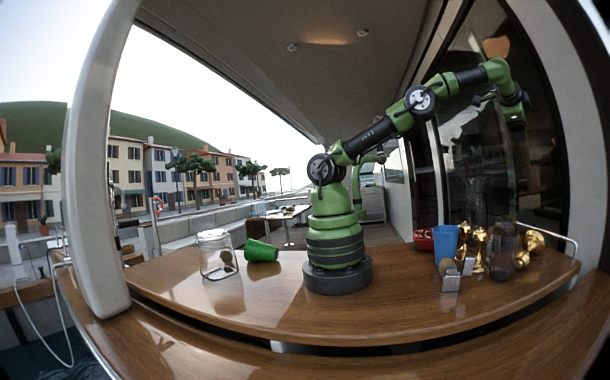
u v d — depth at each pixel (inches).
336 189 17.07
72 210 10.90
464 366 5.35
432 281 13.22
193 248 34.76
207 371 8.69
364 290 14.96
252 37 40.47
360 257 16.29
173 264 25.41
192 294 16.49
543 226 15.39
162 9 23.64
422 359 7.56
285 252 28.94
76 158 11.58
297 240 158.15
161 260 27.11
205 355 10.35
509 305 6.21
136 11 15.43
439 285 12.26
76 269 11.16
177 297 15.59
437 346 14.50
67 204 10.67
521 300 5.80
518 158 132.51
